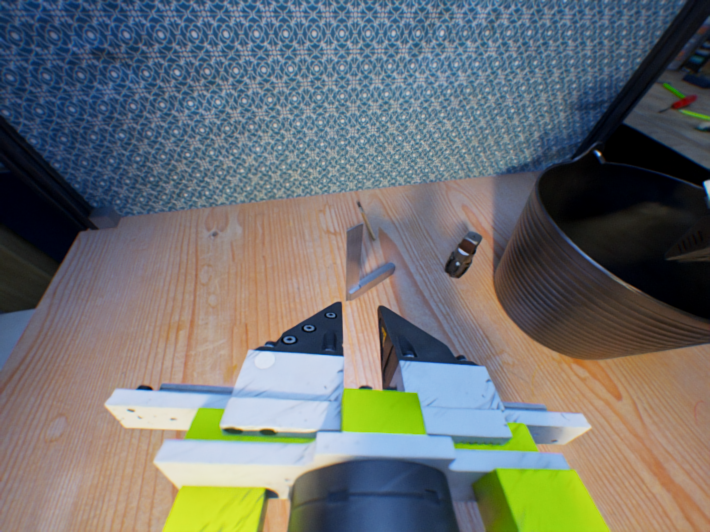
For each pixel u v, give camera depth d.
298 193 0.709
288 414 0.092
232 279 0.545
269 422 0.089
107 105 0.468
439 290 0.548
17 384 0.408
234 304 0.509
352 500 0.071
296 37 0.455
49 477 0.343
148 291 0.519
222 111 0.517
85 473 0.346
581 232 0.553
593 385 0.442
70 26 0.386
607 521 0.338
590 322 0.361
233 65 0.465
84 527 0.316
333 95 0.540
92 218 0.591
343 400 0.089
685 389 0.444
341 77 0.518
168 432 0.378
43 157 0.508
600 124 0.742
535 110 0.675
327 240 0.624
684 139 0.771
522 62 0.574
